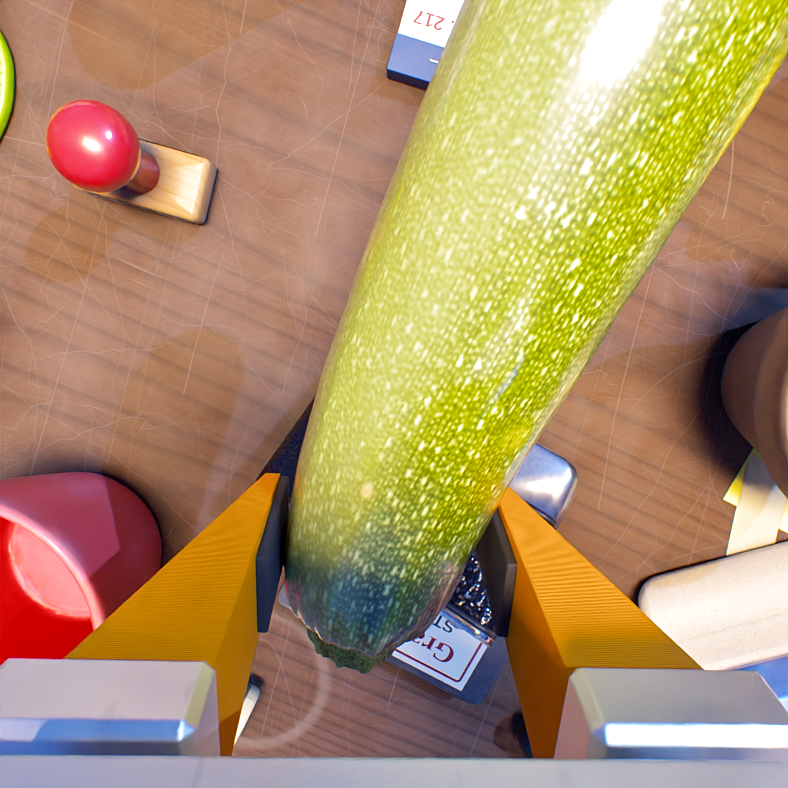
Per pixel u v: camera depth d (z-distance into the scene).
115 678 0.077
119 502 0.287
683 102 0.081
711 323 0.305
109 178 0.237
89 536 0.241
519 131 0.084
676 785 0.064
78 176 0.234
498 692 0.328
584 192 0.085
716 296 0.304
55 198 0.300
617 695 0.080
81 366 0.309
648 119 0.081
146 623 0.093
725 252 0.301
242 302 0.305
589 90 0.080
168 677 0.078
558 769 0.065
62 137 0.228
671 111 0.082
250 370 0.309
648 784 0.064
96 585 0.226
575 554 0.118
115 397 0.311
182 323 0.307
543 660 0.100
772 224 0.300
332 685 0.328
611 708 0.078
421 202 0.093
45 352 0.308
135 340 0.308
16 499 0.229
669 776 0.065
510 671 0.327
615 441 0.312
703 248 0.301
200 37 0.291
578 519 0.317
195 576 0.104
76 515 0.246
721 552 0.319
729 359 0.296
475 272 0.091
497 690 0.328
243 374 0.309
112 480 0.309
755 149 0.296
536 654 0.104
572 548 0.120
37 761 0.062
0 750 0.071
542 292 0.091
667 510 0.316
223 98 0.294
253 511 0.127
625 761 0.067
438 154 0.091
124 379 0.310
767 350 0.228
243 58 0.292
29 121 0.296
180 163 0.280
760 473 0.313
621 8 0.077
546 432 0.312
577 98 0.081
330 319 0.306
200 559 0.109
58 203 0.300
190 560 0.109
